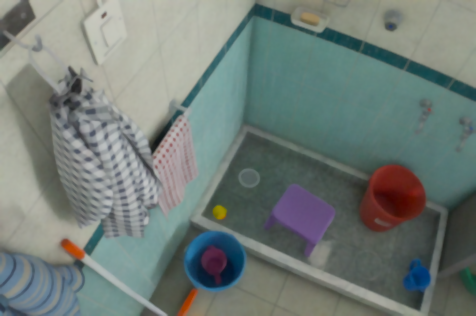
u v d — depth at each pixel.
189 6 0.972
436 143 1.654
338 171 2.130
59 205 0.771
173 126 1.081
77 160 0.568
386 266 1.884
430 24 1.211
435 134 1.614
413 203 1.865
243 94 1.951
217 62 1.370
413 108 1.559
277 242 1.939
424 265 1.889
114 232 0.785
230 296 1.820
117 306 1.379
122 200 0.684
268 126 2.163
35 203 0.687
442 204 1.991
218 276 1.741
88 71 0.691
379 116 1.697
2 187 0.582
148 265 1.561
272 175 2.142
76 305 0.731
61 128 0.525
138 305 1.650
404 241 1.959
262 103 2.018
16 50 0.502
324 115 1.871
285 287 1.852
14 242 0.663
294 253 1.911
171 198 1.235
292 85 1.801
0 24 0.450
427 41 1.271
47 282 0.603
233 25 1.366
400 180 1.921
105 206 0.650
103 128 0.581
